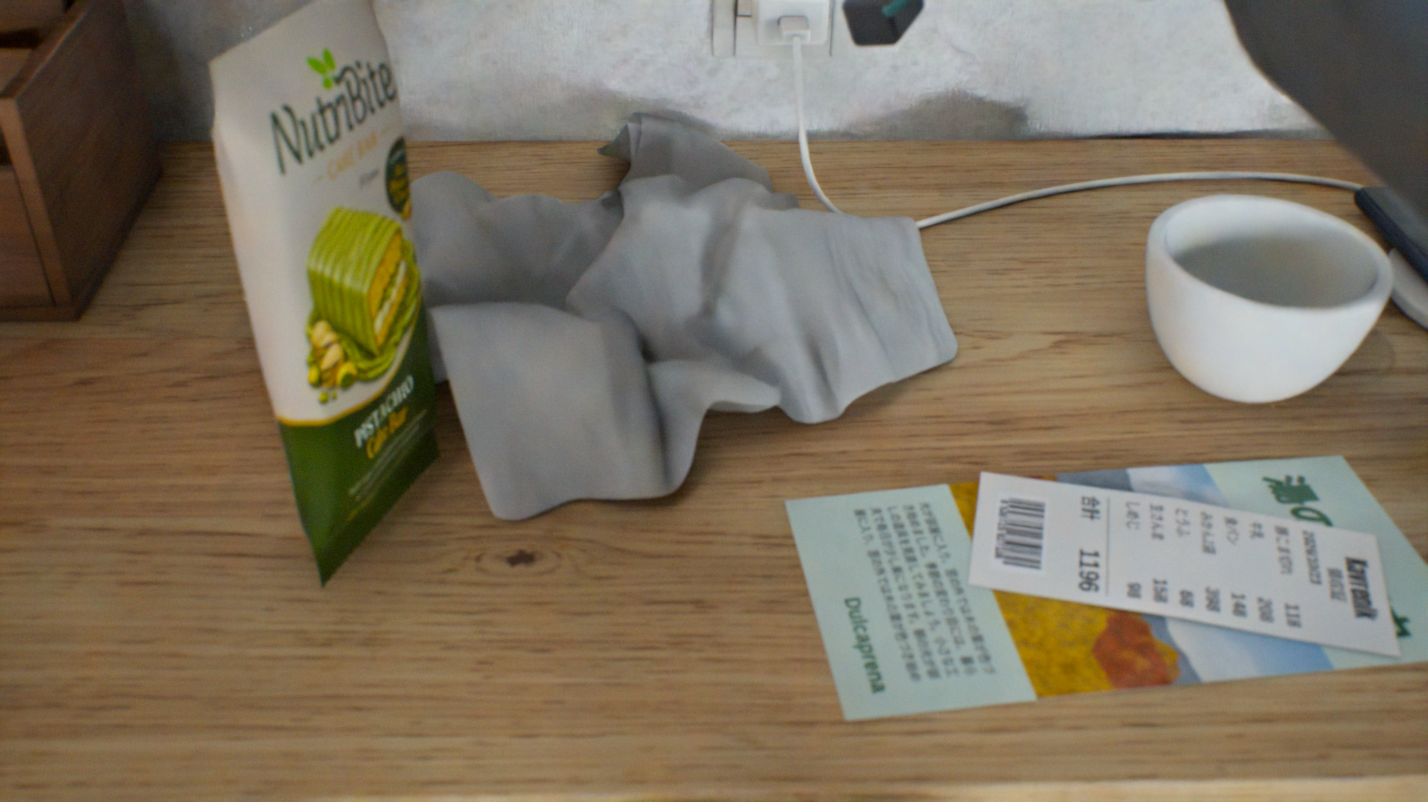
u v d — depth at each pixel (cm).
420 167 73.0
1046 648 47.0
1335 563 50.3
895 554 50.5
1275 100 77.7
